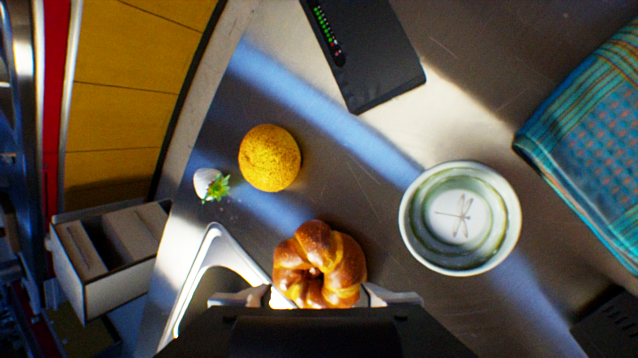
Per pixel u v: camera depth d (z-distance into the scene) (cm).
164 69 131.3
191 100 161.7
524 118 17.5
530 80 16.8
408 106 21.2
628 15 13.7
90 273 99.2
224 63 144.2
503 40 17.1
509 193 17.0
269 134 24.5
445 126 20.2
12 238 137.6
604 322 14.8
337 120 24.2
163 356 6.8
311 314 11.1
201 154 33.3
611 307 15.1
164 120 155.5
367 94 20.2
